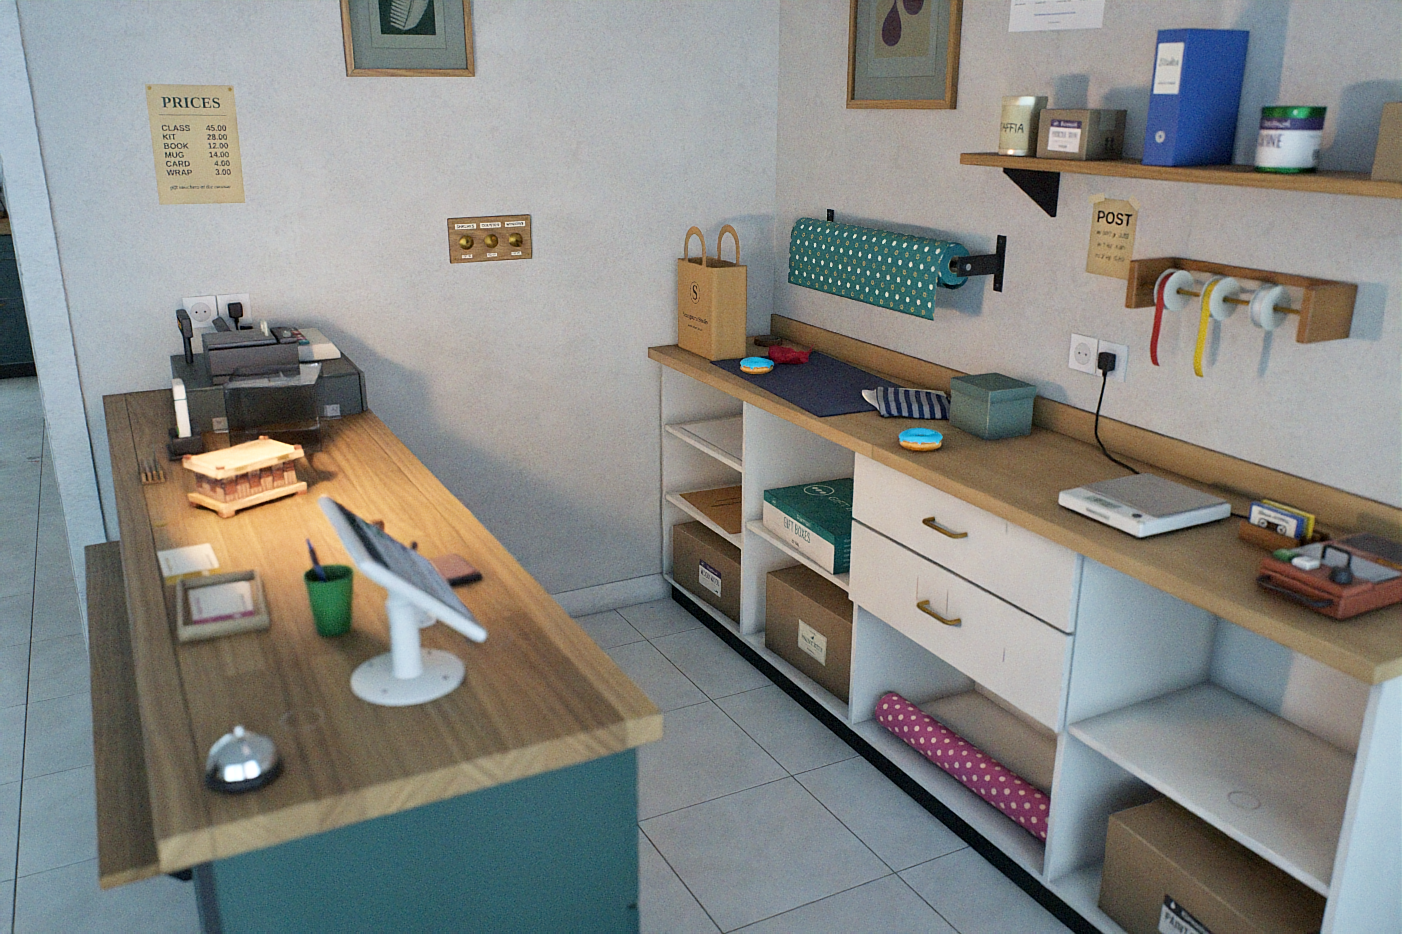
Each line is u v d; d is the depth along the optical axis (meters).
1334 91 2.096
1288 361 2.254
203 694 1.545
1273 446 2.310
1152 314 2.529
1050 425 2.823
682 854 2.701
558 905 1.529
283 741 1.433
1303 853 1.931
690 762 3.071
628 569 3.975
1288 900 2.049
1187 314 2.448
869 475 2.779
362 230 3.263
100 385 3.068
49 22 2.797
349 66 3.107
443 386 3.496
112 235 2.983
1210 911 2.076
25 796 2.924
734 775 3.013
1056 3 2.642
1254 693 2.403
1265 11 2.193
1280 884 2.090
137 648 1.673
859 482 2.821
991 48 2.850
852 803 2.895
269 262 3.174
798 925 2.471
